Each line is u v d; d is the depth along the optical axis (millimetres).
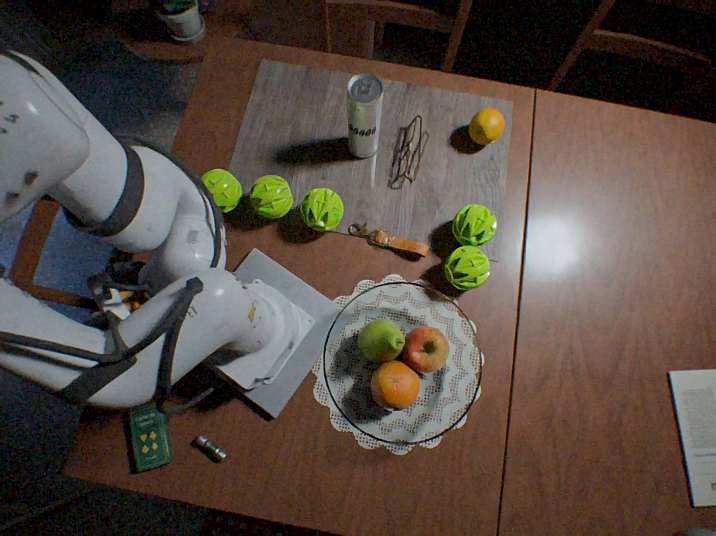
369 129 607
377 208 672
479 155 702
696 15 1783
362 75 558
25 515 1025
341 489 566
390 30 1715
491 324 630
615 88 1666
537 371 613
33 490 1237
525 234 671
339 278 643
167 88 1619
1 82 200
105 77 1628
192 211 457
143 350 319
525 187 691
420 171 691
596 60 1700
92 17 1706
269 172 685
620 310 640
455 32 913
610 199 689
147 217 362
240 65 742
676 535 558
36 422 1289
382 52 1684
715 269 661
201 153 695
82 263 1427
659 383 612
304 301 616
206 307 331
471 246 624
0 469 1250
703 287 652
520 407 599
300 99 723
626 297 645
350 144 669
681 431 588
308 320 605
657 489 573
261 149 696
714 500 564
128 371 317
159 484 562
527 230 671
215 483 564
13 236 1448
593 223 677
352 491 566
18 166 215
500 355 618
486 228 593
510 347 621
